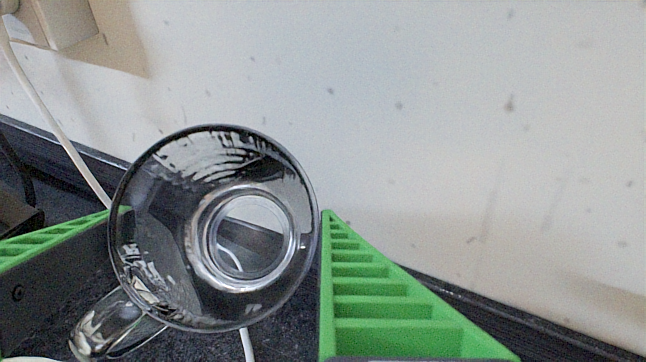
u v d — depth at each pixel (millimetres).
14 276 122
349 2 220
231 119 314
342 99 258
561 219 237
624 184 210
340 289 115
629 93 186
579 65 188
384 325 92
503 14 191
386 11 214
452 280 306
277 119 293
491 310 290
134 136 388
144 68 326
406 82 232
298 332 355
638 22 170
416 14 208
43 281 135
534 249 257
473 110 224
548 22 184
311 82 261
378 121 255
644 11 167
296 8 236
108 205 377
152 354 342
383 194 288
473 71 212
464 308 299
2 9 281
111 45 328
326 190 312
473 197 256
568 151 213
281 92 277
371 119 257
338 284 114
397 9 211
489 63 206
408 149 257
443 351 93
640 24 170
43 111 323
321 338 86
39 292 133
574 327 279
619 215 220
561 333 276
